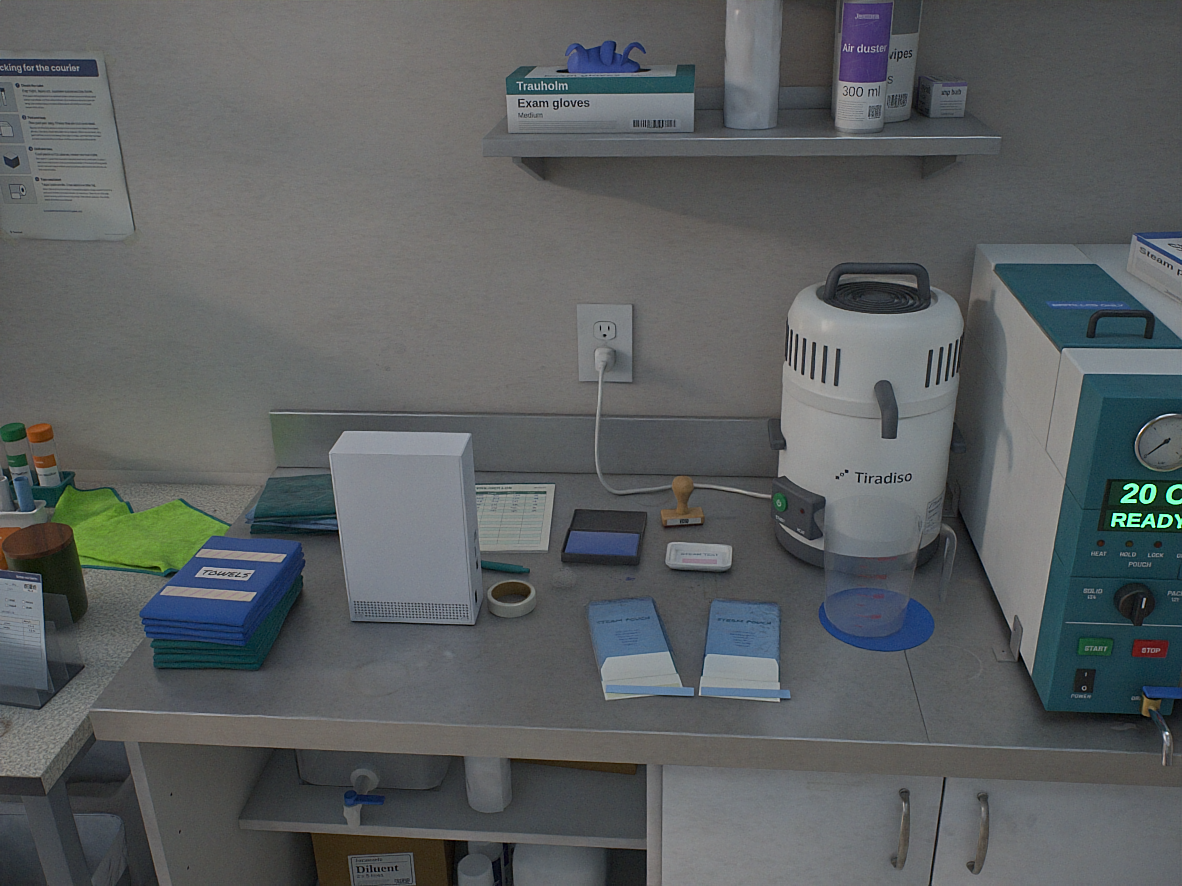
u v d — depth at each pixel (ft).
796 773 4.242
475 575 4.736
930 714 4.156
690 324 5.669
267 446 6.178
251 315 5.861
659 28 5.095
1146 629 3.899
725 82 4.693
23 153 5.598
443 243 5.607
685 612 4.798
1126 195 5.220
